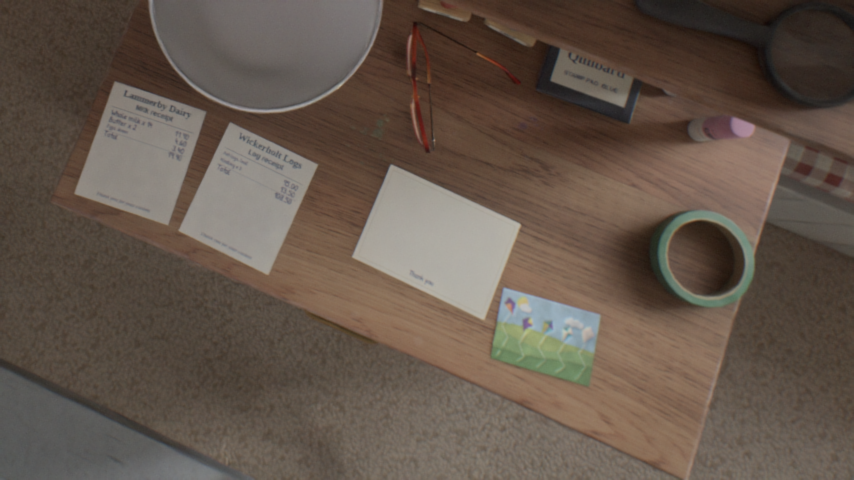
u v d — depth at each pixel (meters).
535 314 1.087
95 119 1.116
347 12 1.113
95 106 1.119
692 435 1.071
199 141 1.113
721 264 1.098
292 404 1.796
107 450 1.564
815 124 0.865
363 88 1.125
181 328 1.815
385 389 1.801
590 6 0.879
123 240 1.838
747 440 1.796
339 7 1.120
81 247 1.836
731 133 1.029
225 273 1.092
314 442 1.787
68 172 1.107
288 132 1.116
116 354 1.807
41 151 1.862
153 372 1.802
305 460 1.782
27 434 1.567
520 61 1.131
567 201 1.107
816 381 1.813
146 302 1.821
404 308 1.087
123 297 1.822
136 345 1.809
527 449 1.789
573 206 1.106
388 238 1.098
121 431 1.568
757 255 1.845
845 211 1.405
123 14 1.905
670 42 0.875
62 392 1.591
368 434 1.790
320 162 1.111
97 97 1.121
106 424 1.569
